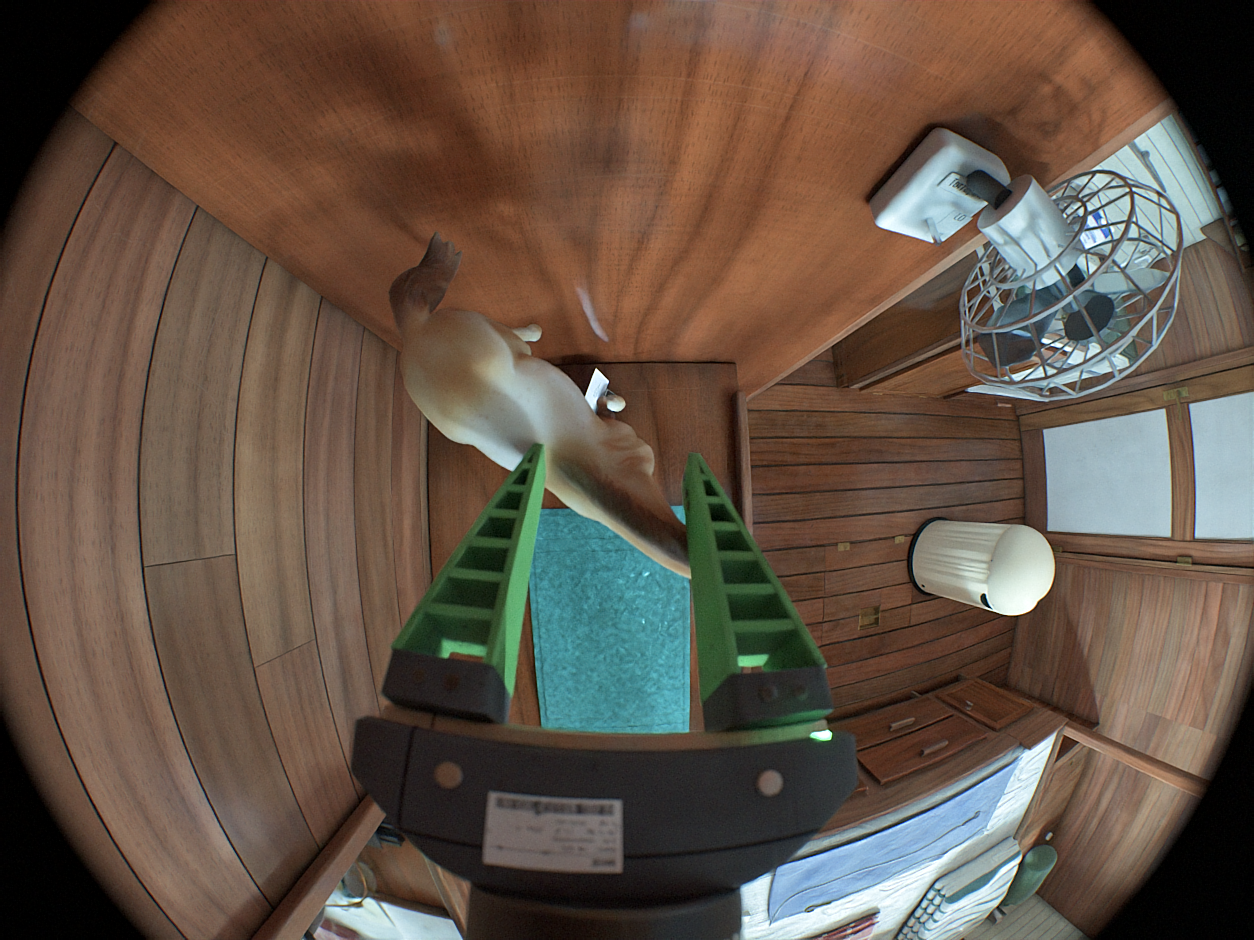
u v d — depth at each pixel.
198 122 0.081
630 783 0.067
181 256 0.139
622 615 0.588
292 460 0.290
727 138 0.180
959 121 0.120
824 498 1.499
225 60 0.058
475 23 0.096
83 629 0.072
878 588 1.492
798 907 0.706
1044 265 0.119
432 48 0.105
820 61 0.114
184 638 0.149
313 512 0.318
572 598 0.587
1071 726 0.710
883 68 0.106
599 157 0.199
